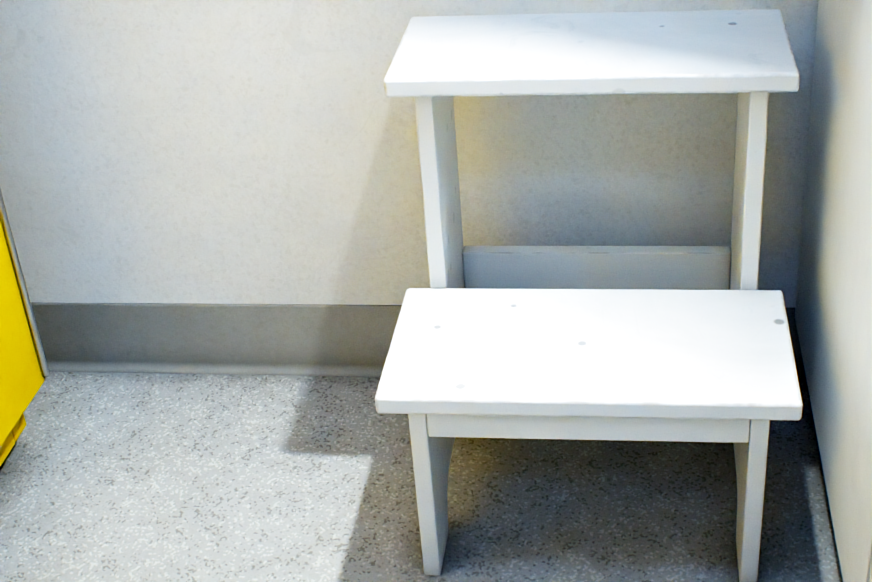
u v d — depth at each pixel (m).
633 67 1.290
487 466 1.572
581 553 1.430
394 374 1.306
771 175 1.550
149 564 1.462
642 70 1.281
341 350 1.751
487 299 1.417
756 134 1.308
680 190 1.575
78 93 1.609
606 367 1.290
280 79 1.566
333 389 1.734
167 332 1.772
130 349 1.795
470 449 1.603
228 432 1.667
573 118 1.544
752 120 1.301
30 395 1.572
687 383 1.258
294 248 1.684
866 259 1.117
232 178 1.643
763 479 1.296
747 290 1.396
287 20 1.526
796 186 1.553
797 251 1.596
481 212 1.624
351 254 1.678
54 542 1.505
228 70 1.568
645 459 1.563
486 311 1.396
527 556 1.432
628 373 1.279
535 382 1.277
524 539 1.456
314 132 1.596
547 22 1.419
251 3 1.521
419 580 1.412
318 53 1.543
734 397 1.233
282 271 1.705
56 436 1.685
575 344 1.329
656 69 1.281
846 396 1.217
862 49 1.137
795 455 1.548
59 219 1.707
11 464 1.639
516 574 1.409
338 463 1.597
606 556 1.423
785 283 1.621
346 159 1.610
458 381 1.287
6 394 1.511
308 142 1.604
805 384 1.669
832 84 1.313
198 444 1.650
